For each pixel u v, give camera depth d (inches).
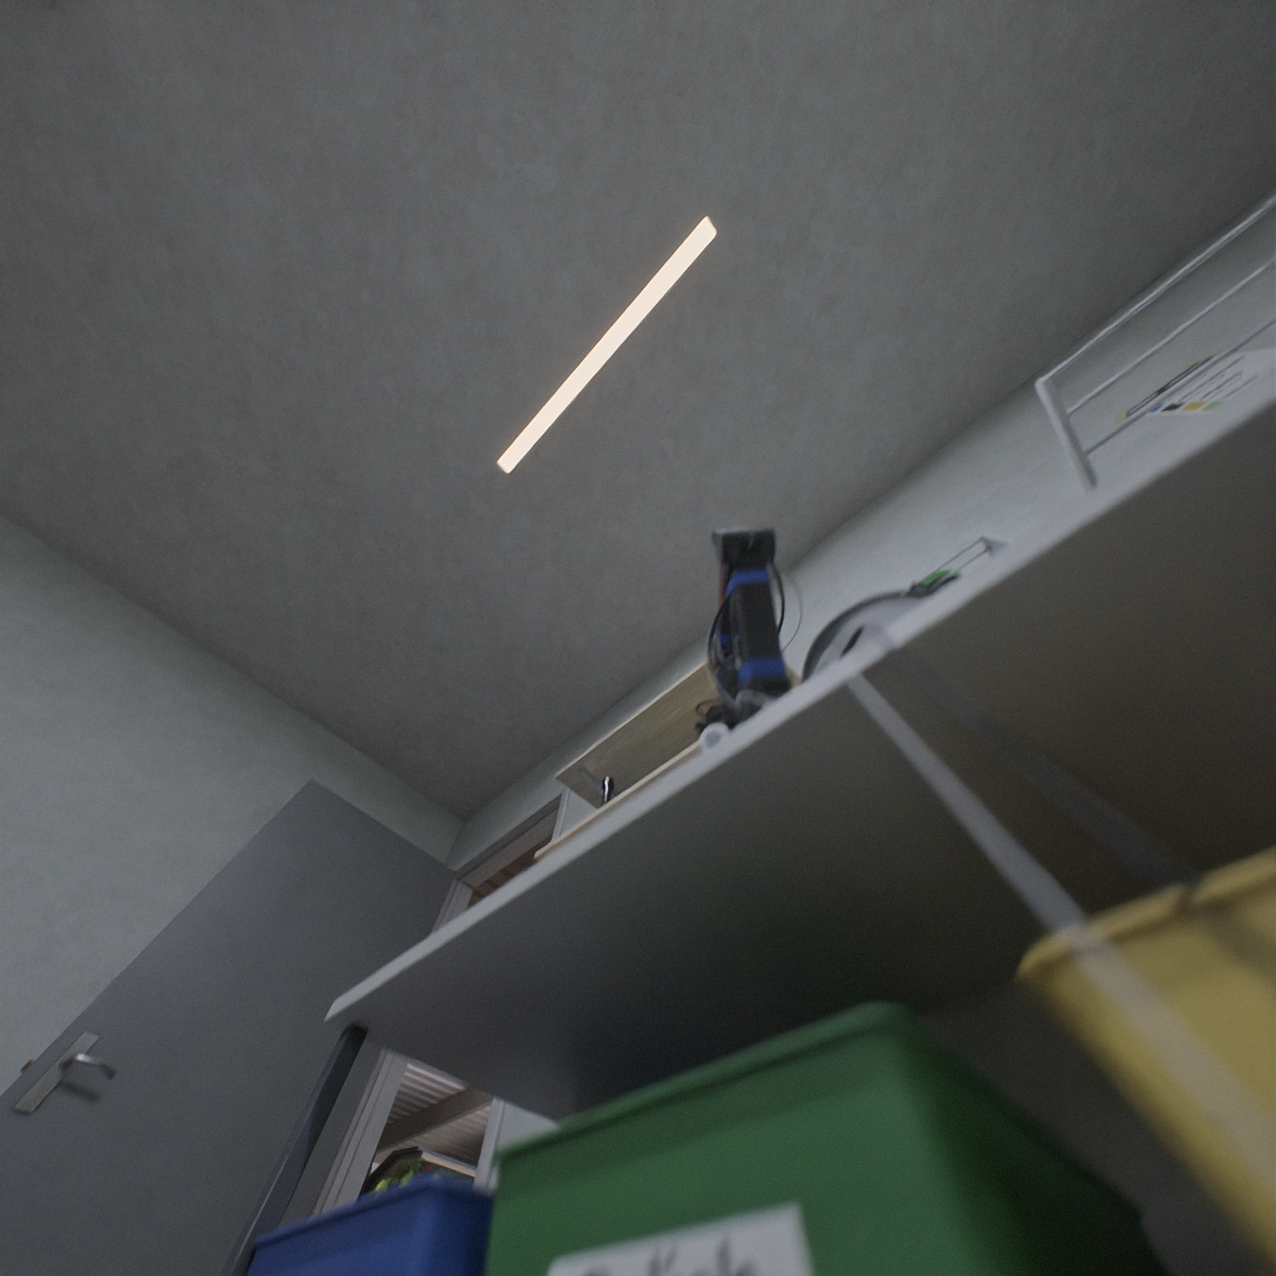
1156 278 60.02
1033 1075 21.26
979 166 55.66
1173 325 51.07
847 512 74.90
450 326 64.49
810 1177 9.05
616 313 63.32
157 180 58.10
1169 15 49.82
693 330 64.01
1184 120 53.44
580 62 52.49
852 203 57.49
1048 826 18.51
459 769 102.89
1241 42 50.58
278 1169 21.99
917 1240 7.65
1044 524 14.04
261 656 90.42
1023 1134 11.79
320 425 70.81
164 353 66.87
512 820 89.23
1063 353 63.59
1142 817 18.16
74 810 62.62
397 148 56.19
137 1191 43.56
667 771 42.05
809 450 70.75
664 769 41.95
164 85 54.17
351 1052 26.47
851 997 24.78
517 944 23.25
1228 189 56.06
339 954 67.46
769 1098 10.35
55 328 65.76
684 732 55.57
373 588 83.15
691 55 52.03
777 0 50.01
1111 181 55.98
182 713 79.81
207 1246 44.66
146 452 73.27
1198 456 12.13
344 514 77.07
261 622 86.92
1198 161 54.99
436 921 83.30
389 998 26.02
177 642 86.67
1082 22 50.20
